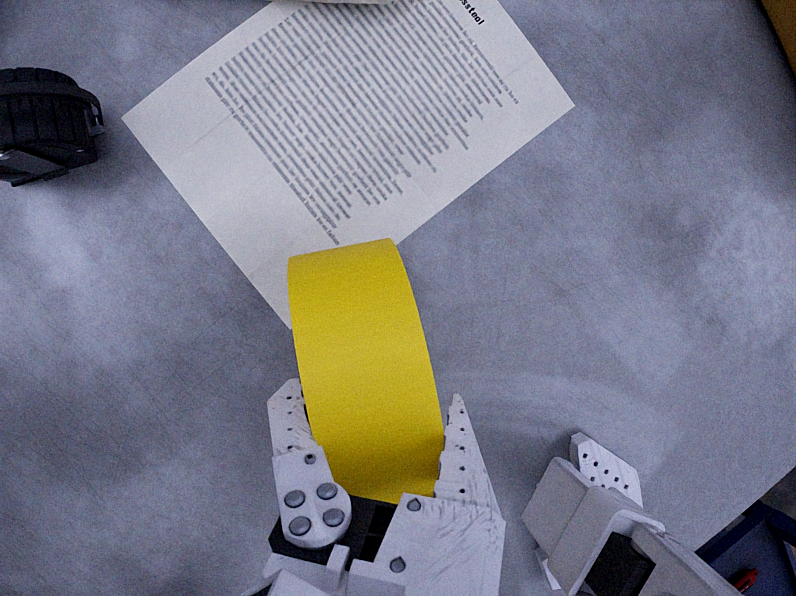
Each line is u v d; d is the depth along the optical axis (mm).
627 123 321
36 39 271
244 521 313
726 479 356
